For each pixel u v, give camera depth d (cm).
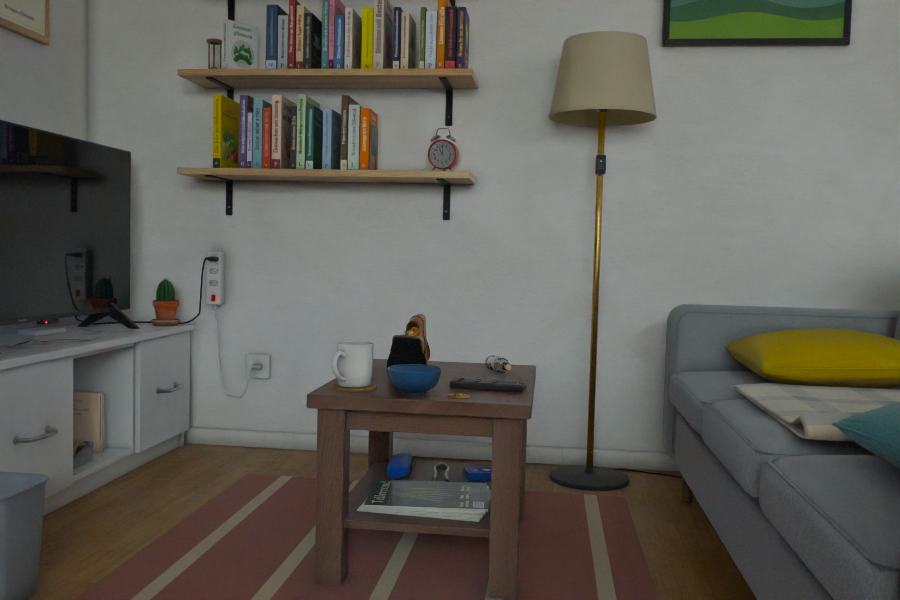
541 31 282.2
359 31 280.6
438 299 291.5
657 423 284.3
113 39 301.4
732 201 277.3
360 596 173.1
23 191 229.6
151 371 270.9
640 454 284.4
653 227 281.0
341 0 290.2
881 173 271.0
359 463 282.8
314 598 171.5
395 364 193.2
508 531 173.0
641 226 281.5
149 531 210.4
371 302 294.6
